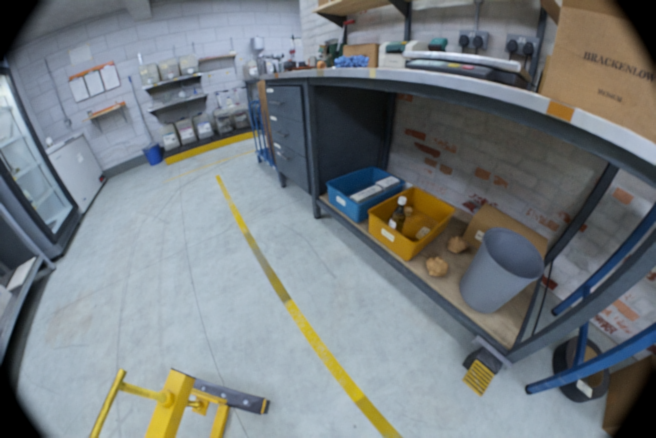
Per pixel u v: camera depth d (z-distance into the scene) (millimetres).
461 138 1021
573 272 675
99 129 1884
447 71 391
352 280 1001
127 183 2064
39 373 383
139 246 1183
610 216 477
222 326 802
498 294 538
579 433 266
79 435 283
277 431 493
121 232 1304
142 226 1362
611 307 497
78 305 754
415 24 885
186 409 509
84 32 1147
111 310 780
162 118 2455
